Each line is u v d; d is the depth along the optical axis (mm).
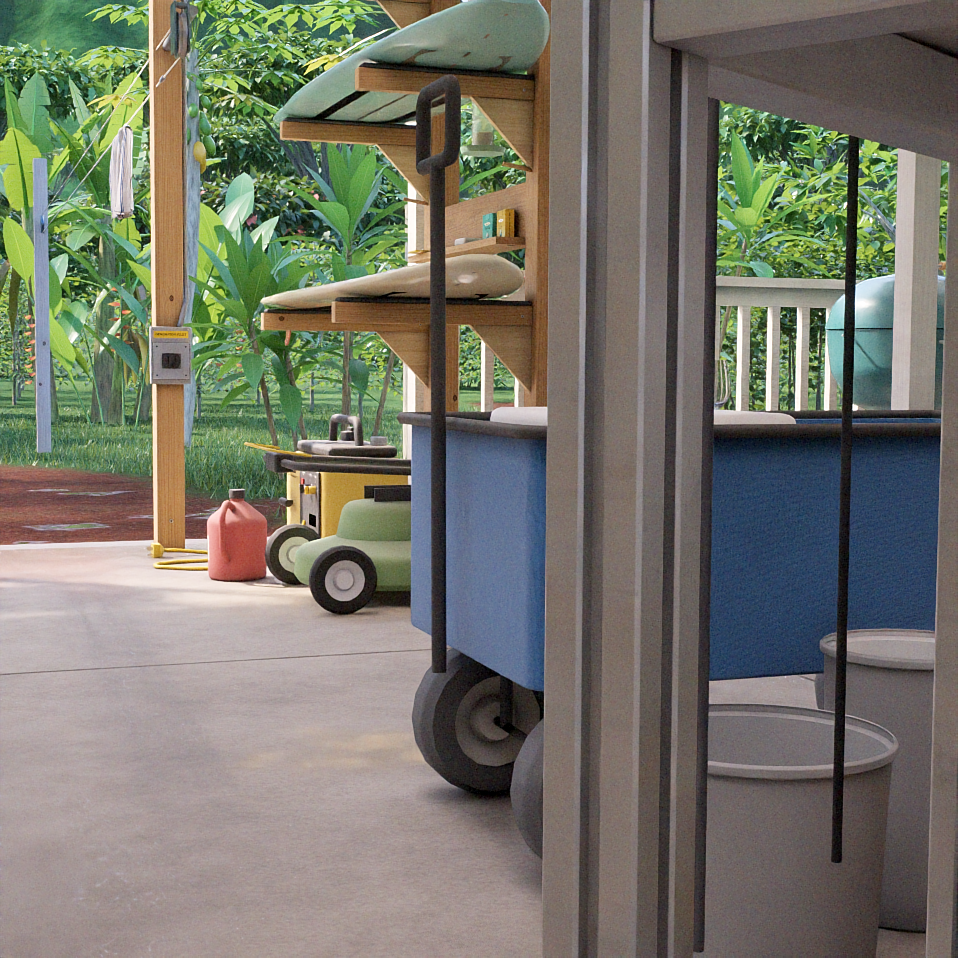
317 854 1905
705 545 661
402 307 3872
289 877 1818
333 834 1986
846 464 783
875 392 5137
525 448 1726
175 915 1690
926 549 1882
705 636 664
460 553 1950
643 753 515
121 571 4500
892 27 472
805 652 1834
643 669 513
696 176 522
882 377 5086
